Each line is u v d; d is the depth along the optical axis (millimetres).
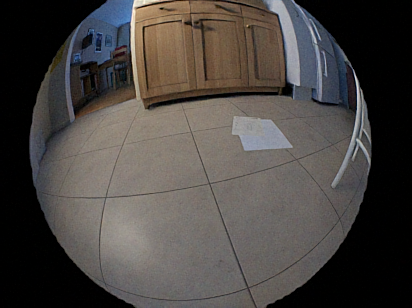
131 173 500
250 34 892
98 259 201
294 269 165
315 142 568
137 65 884
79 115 1475
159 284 187
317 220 260
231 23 834
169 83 1014
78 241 222
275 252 232
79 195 391
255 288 159
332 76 924
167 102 1186
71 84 1277
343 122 769
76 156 620
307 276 105
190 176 475
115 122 954
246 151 561
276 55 1015
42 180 401
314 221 263
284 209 329
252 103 1035
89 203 368
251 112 887
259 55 1005
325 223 237
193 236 303
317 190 347
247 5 713
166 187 441
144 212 363
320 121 766
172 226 328
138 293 144
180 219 346
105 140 736
